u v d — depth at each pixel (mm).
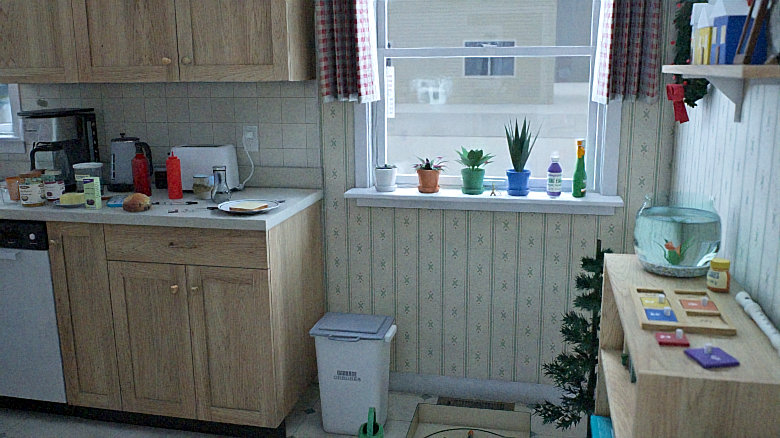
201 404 2634
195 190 2735
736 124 1753
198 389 2623
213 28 2608
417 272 2968
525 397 2973
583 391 2465
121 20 2683
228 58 2621
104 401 2732
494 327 2945
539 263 2844
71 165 3038
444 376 3039
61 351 2740
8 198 2818
